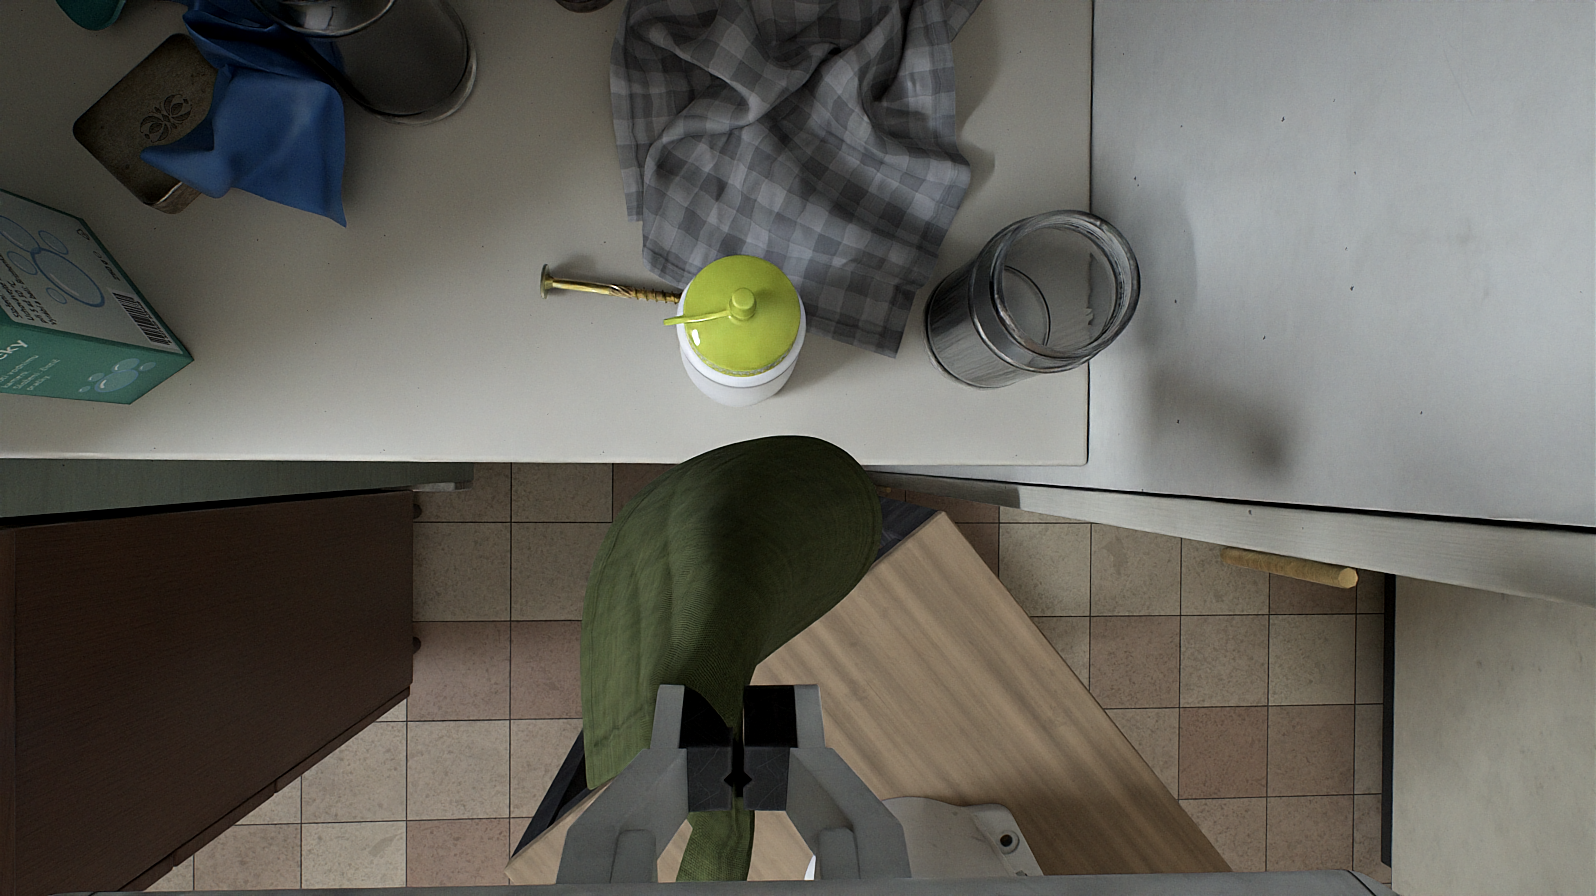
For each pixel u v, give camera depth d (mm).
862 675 552
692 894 110
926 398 472
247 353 441
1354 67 279
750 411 464
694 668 157
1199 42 372
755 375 328
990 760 560
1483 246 231
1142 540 1420
